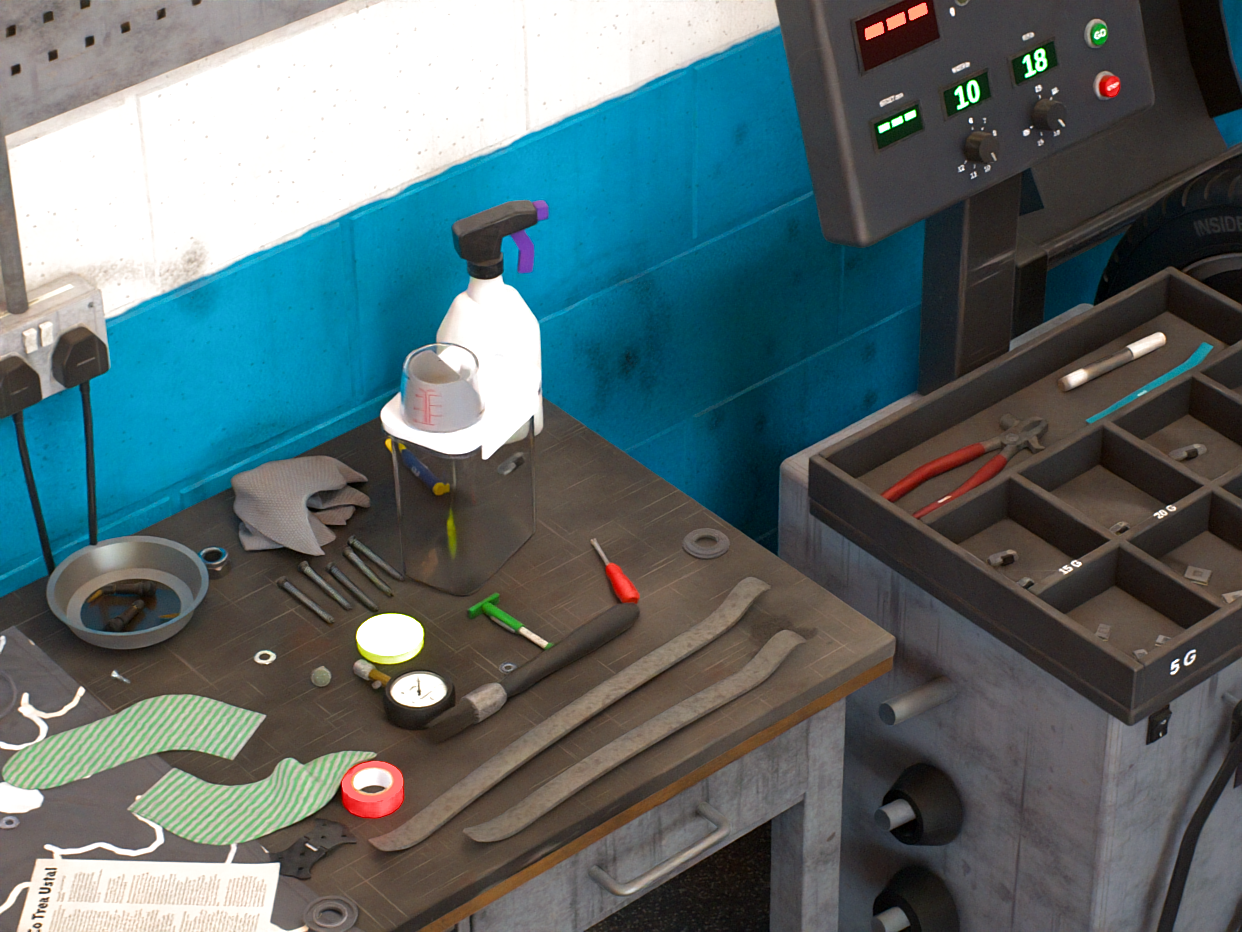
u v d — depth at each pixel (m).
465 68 3.366
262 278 3.311
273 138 3.238
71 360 3.102
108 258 3.169
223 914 2.874
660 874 3.058
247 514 3.291
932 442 3.482
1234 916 3.572
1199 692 3.307
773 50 3.660
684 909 4.168
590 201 3.575
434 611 3.204
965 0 3.297
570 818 2.969
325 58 3.236
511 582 3.239
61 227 3.114
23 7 2.948
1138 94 3.473
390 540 3.294
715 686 3.099
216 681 3.124
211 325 3.294
